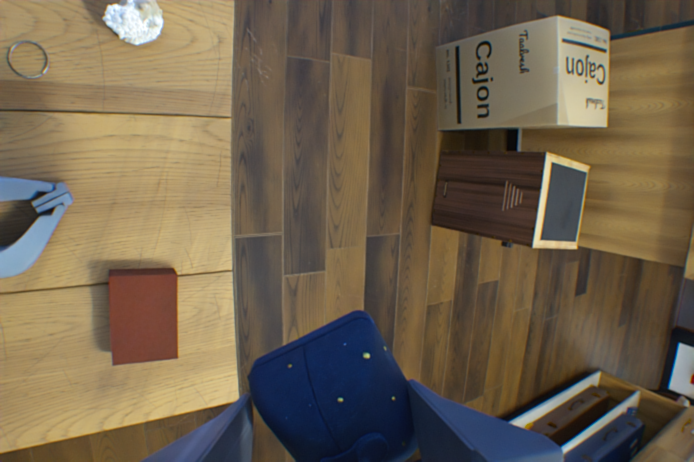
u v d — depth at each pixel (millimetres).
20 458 971
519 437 100
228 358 409
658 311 3297
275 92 1194
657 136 1194
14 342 303
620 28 2200
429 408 134
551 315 2239
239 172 1181
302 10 1189
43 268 308
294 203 1290
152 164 341
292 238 1307
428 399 139
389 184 1470
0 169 280
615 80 1293
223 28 351
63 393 329
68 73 294
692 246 1106
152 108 333
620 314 2812
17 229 293
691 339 3462
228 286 397
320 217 1347
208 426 126
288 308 1340
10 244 287
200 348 391
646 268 2954
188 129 352
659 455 1694
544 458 91
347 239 1416
